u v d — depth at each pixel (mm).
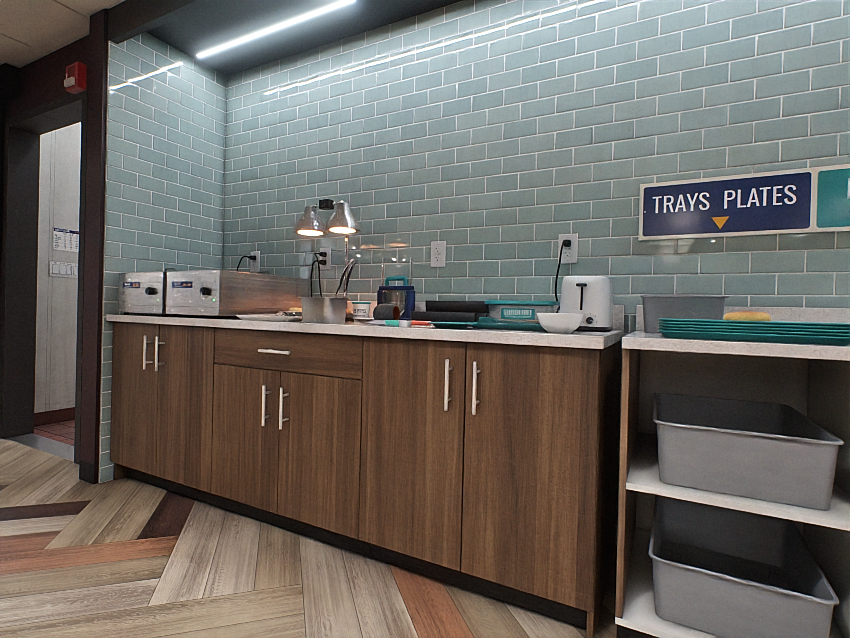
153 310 2210
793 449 1103
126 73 2406
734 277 1658
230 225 2917
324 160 2560
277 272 2722
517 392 1361
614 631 1335
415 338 1496
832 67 1534
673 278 1749
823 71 1545
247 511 2006
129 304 2305
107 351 2357
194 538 1808
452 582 1543
